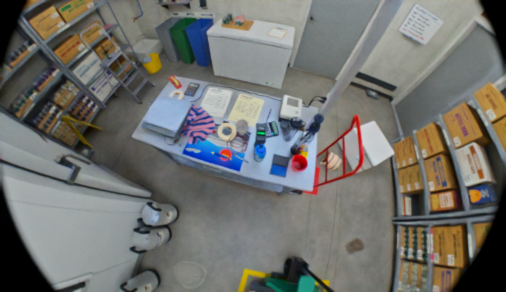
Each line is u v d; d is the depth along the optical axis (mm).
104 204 744
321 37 2138
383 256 1233
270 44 1807
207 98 1213
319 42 2223
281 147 1032
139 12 2312
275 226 1468
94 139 1800
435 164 1142
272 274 1161
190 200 1552
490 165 613
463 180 764
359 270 1179
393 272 1108
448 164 1037
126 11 2169
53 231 383
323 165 1854
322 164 1860
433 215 947
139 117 2058
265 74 2267
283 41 1779
